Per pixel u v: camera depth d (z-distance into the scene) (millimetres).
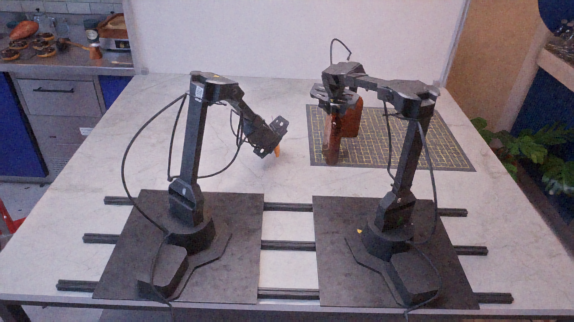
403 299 879
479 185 1298
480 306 918
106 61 2002
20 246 999
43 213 1099
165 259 893
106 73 1960
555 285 976
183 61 1870
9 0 2364
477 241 1090
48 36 2186
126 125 1501
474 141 1524
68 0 2366
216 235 1019
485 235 1110
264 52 1843
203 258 956
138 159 1328
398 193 903
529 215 1187
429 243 1041
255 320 1579
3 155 2328
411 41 1808
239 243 1012
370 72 1903
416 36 1793
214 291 891
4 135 2239
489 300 916
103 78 2020
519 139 2137
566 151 2329
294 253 1027
